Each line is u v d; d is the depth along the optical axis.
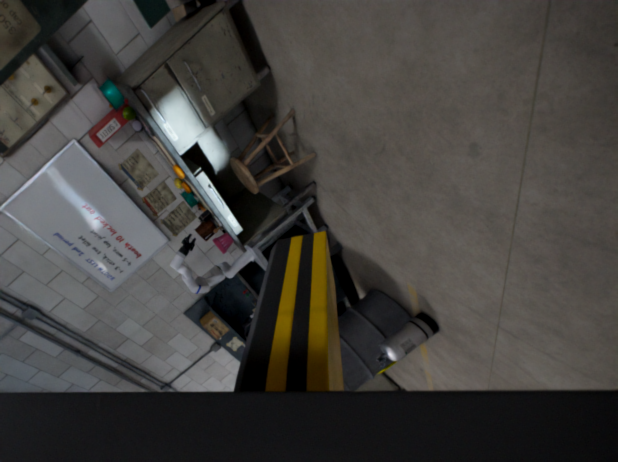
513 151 1.003
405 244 1.941
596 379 1.383
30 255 2.556
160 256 3.009
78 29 1.922
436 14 0.917
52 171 2.277
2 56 0.254
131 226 2.725
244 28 1.786
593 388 1.437
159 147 2.204
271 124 2.359
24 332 2.919
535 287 1.313
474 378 2.456
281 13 1.452
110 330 3.274
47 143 2.183
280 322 0.058
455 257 1.619
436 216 1.524
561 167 0.919
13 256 2.512
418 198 1.543
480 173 1.158
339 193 2.208
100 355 3.411
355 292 3.550
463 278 1.685
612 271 1.003
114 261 2.848
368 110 1.415
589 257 1.034
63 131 2.179
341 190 2.153
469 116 1.044
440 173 1.317
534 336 1.529
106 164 2.394
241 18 1.743
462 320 1.998
